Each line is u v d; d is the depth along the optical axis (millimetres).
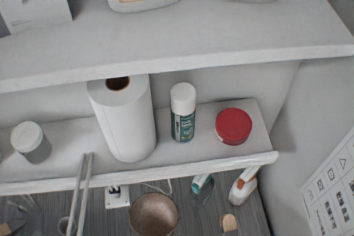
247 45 317
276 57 326
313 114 621
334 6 485
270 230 967
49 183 583
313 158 640
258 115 703
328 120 563
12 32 326
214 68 627
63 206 956
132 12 344
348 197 507
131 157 613
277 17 346
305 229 702
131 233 914
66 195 978
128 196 969
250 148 655
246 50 313
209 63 320
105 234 909
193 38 322
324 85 563
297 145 716
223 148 655
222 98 719
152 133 600
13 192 595
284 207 832
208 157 643
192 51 311
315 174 631
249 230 920
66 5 320
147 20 339
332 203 566
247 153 648
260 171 1021
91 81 497
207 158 641
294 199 759
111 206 949
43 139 663
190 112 571
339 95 515
